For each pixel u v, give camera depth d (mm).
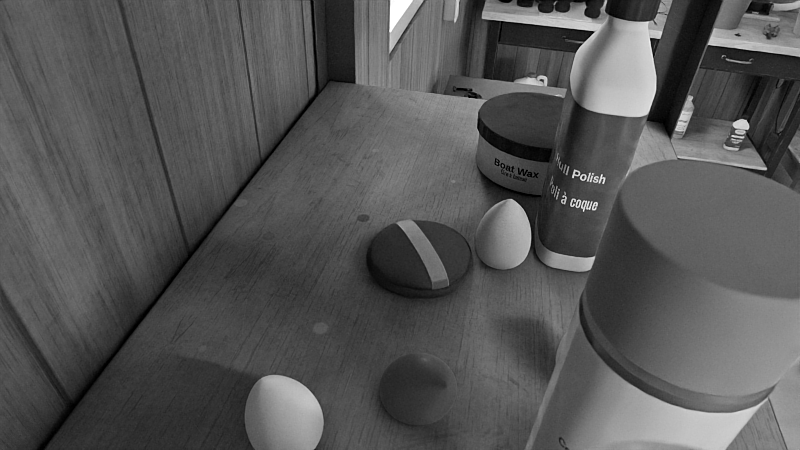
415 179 503
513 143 458
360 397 316
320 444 291
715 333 137
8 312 254
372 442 294
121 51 304
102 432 291
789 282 130
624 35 318
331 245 423
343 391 319
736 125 2801
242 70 455
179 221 395
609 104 321
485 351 346
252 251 414
